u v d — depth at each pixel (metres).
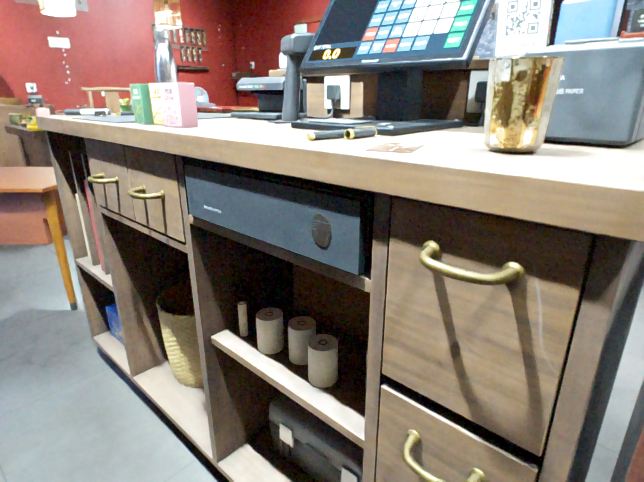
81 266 1.397
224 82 6.361
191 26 5.777
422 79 0.917
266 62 5.962
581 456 0.535
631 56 0.467
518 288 0.385
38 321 1.829
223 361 0.946
